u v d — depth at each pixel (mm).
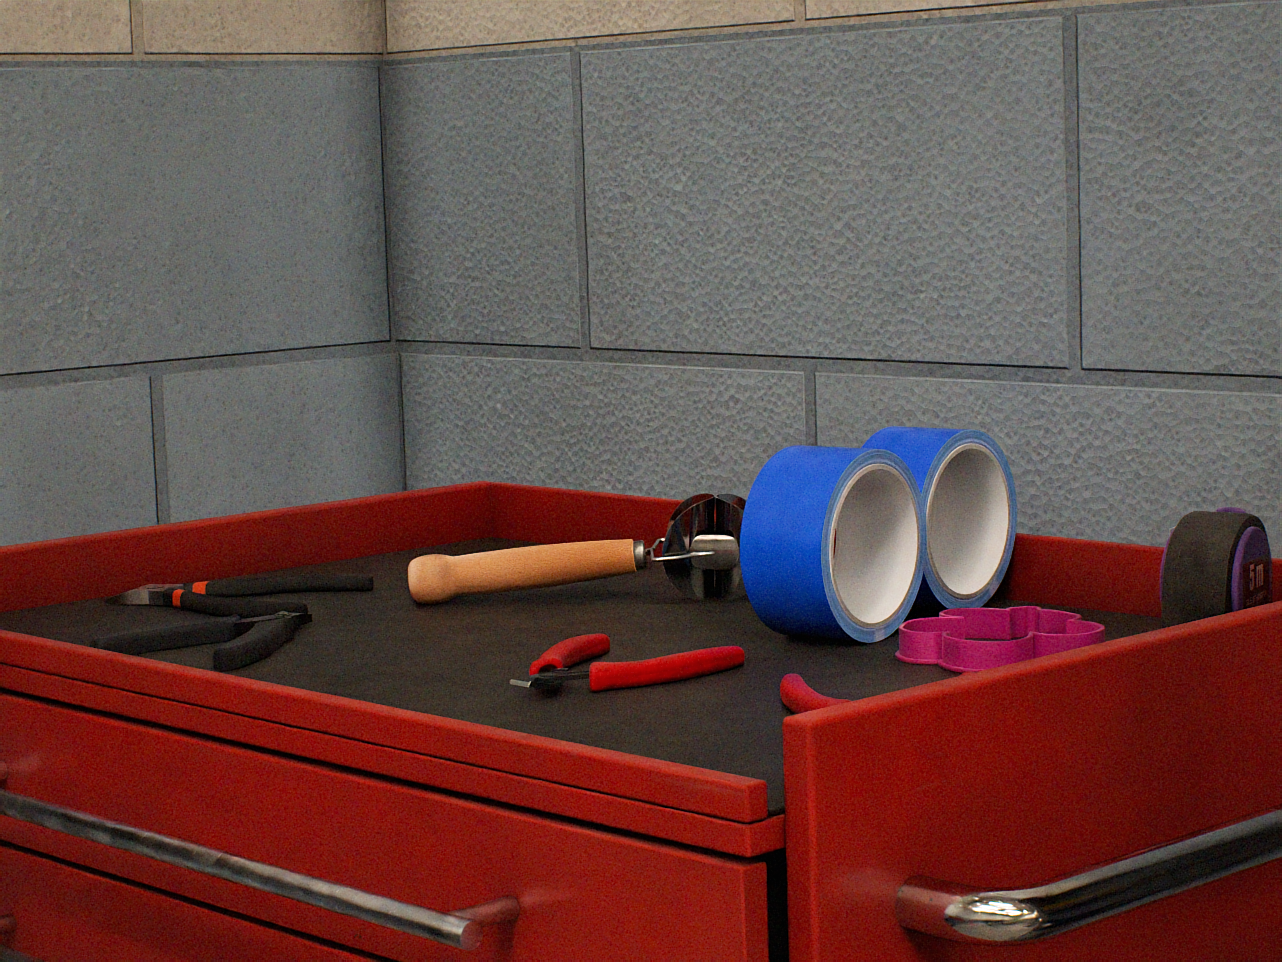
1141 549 1419
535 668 1280
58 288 1758
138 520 1810
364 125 1916
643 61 1733
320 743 1209
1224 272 1433
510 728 1190
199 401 1836
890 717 1044
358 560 1710
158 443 1816
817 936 1025
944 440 1423
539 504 1762
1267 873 1225
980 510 1481
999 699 1088
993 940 1030
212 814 1274
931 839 1065
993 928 1027
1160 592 1289
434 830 1153
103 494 1790
